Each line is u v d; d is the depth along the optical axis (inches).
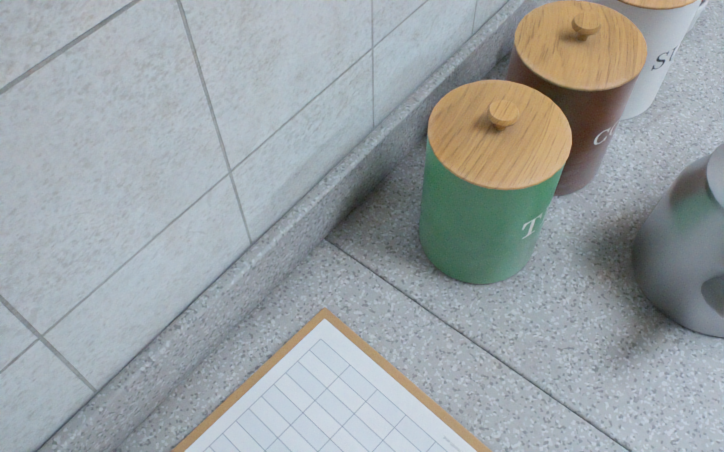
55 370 16.10
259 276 20.84
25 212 12.79
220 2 13.94
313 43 17.39
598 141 21.83
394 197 24.18
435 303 21.82
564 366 20.55
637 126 25.77
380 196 24.22
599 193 24.08
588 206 23.78
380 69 21.06
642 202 23.82
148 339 18.67
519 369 20.53
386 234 23.32
